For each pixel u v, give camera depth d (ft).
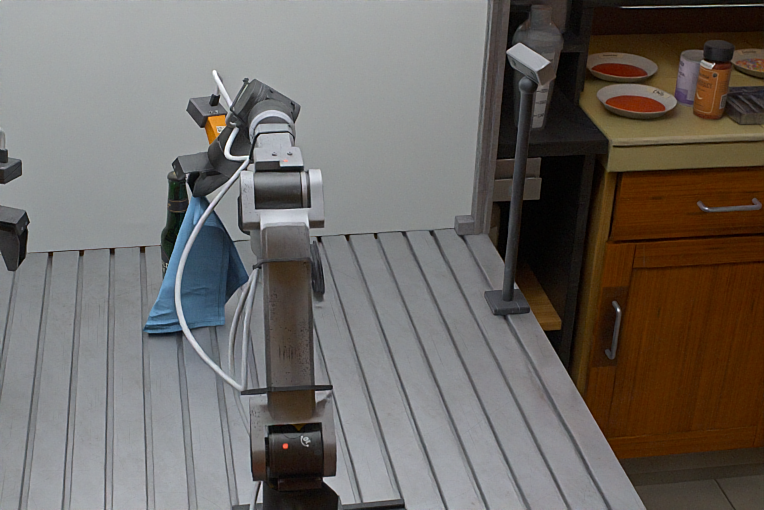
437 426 5.297
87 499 4.788
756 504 8.974
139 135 6.365
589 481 4.996
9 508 4.724
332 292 6.304
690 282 8.199
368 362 5.729
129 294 6.214
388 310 6.161
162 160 6.458
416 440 5.206
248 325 4.324
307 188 4.355
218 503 4.793
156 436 5.164
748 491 9.106
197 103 5.447
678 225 7.936
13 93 6.127
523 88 5.635
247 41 6.230
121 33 6.084
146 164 6.452
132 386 5.487
